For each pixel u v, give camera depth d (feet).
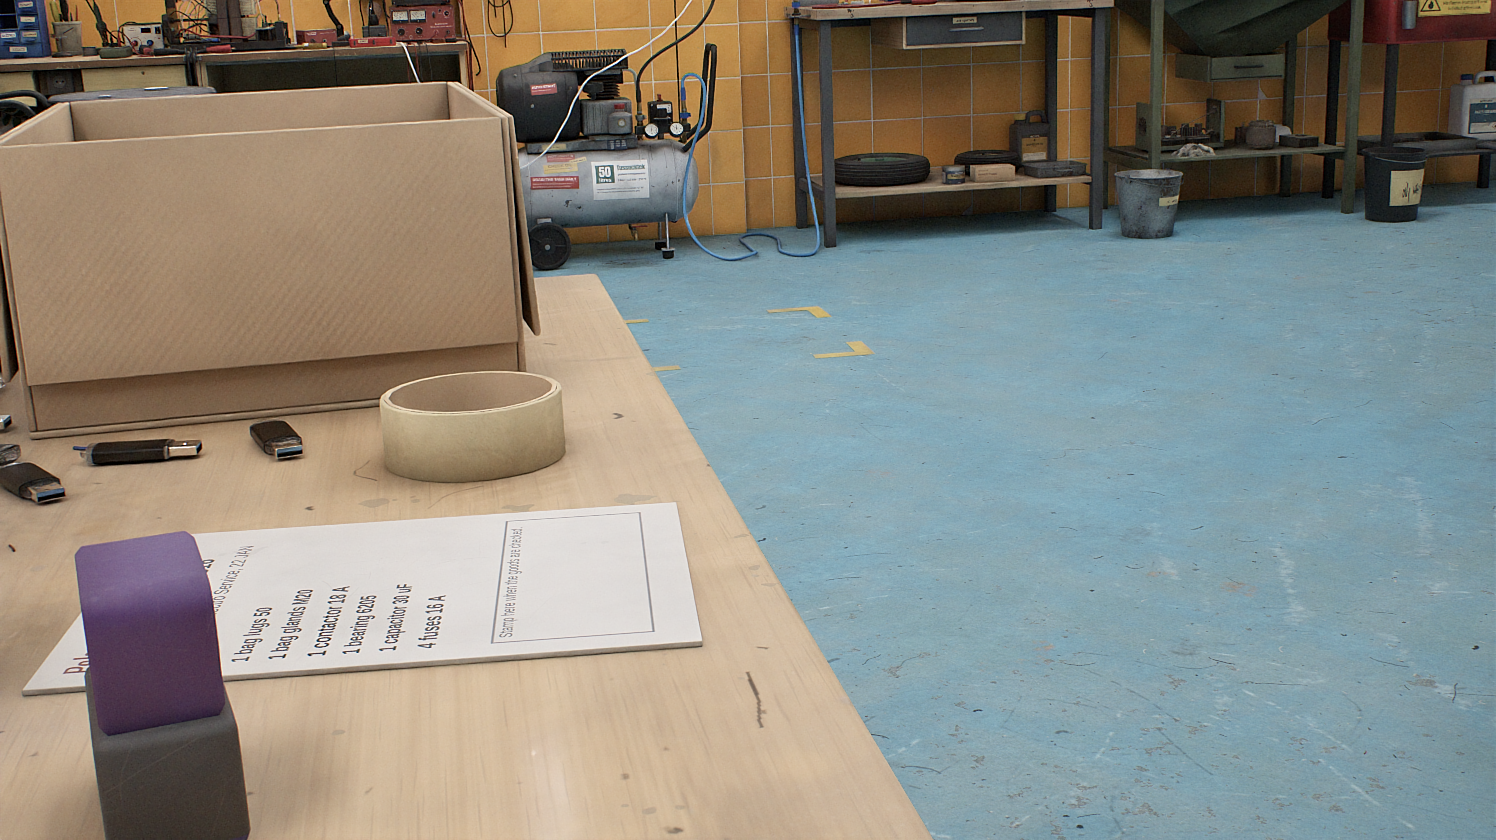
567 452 2.560
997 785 7.416
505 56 21.376
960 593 9.641
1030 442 12.521
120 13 20.737
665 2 21.577
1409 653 8.610
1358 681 8.310
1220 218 22.226
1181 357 14.900
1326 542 10.228
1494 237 20.107
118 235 2.684
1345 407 13.129
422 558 2.101
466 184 2.803
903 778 7.511
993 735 7.888
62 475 2.540
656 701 1.688
